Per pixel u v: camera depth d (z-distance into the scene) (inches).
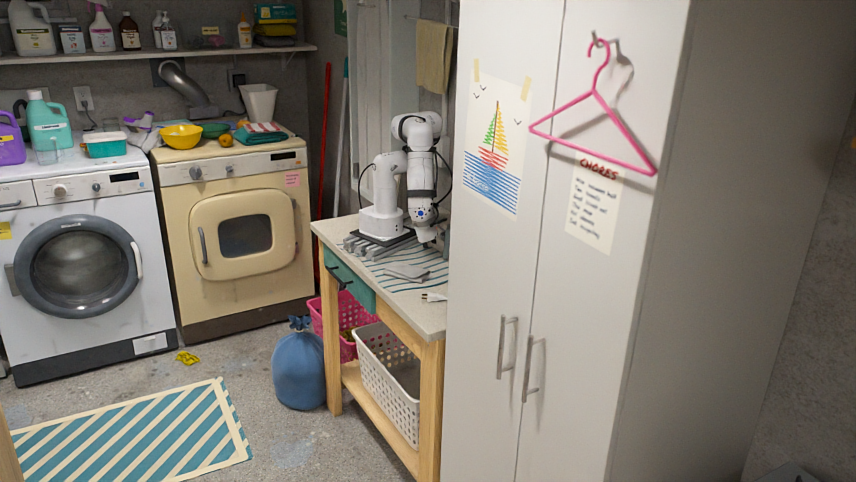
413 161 75.91
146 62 129.24
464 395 67.66
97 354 118.00
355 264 83.81
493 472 65.40
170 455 99.64
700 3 36.22
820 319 53.23
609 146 43.09
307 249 131.62
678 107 38.73
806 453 56.65
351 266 84.90
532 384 56.32
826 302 52.53
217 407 110.23
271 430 105.56
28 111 109.93
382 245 84.75
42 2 120.41
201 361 122.75
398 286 78.42
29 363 112.59
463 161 59.04
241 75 136.89
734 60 39.49
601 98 40.97
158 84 131.61
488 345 61.51
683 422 53.28
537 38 47.26
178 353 123.55
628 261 43.58
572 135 45.98
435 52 90.64
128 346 120.37
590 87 43.58
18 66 119.00
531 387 56.55
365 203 130.91
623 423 48.69
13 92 119.44
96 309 112.87
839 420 53.51
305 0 138.14
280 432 105.17
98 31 117.72
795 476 53.63
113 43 119.84
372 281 79.66
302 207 127.52
